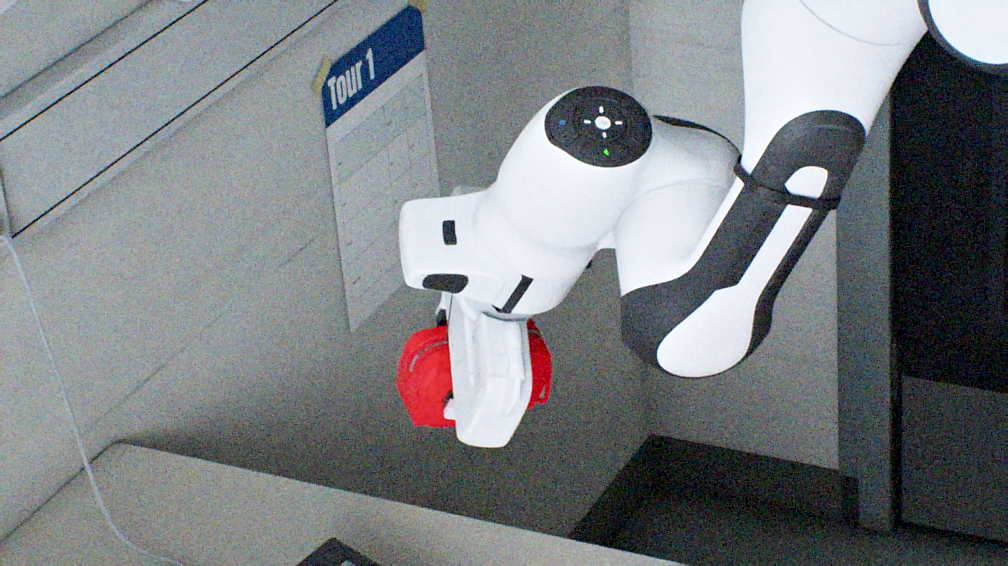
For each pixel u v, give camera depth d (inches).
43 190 81.51
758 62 62.43
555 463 125.44
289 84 96.78
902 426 129.09
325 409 103.40
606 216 67.41
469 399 71.91
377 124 103.33
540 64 116.58
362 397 106.12
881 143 121.47
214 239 93.71
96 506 85.97
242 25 90.65
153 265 90.32
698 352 66.82
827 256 126.14
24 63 81.71
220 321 95.00
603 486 131.53
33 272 83.94
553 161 66.13
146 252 89.79
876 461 130.25
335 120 100.18
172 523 84.70
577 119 66.33
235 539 83.58
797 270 127.33
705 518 134.44
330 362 103.15
